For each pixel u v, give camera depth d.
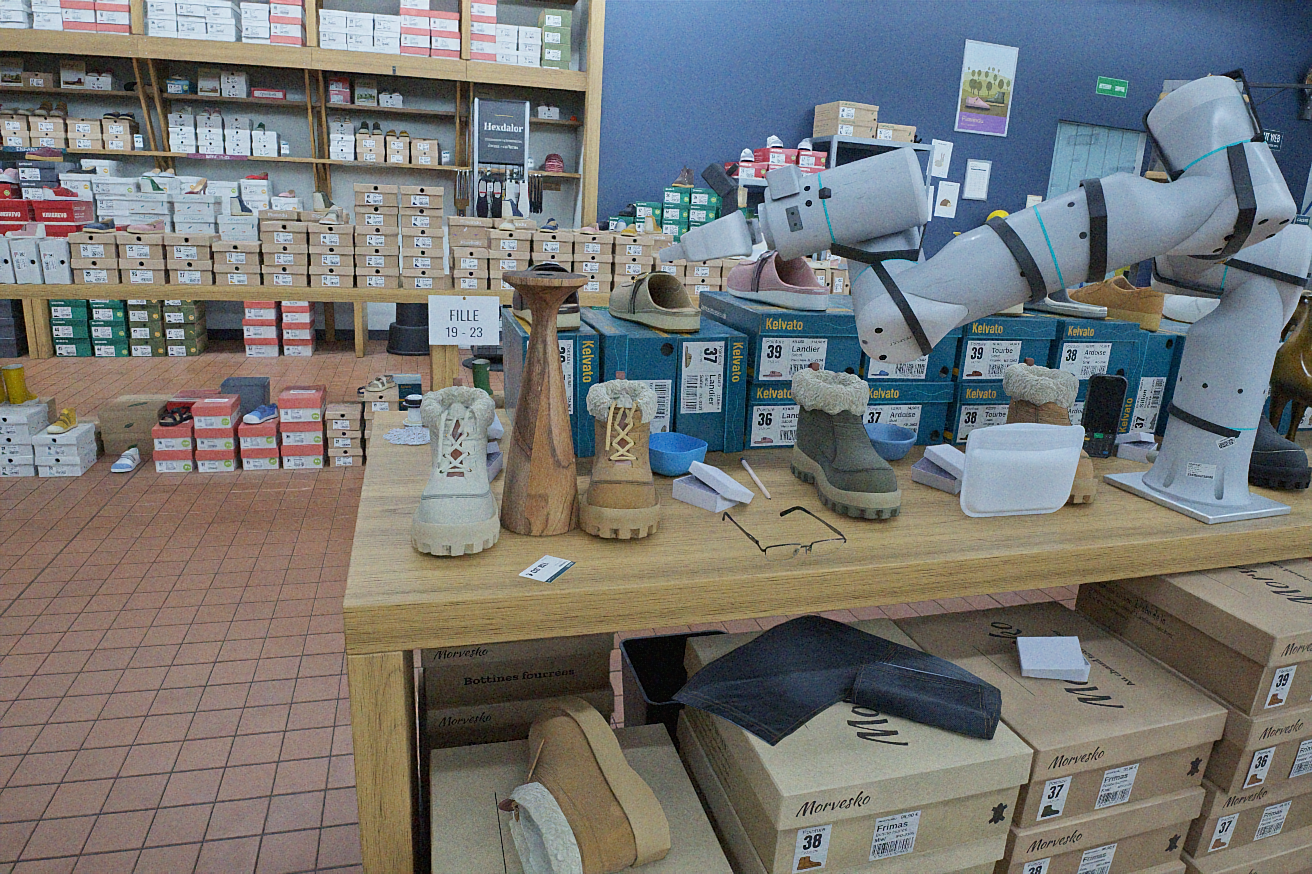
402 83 6.162
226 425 3.381
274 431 3.449
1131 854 1.047
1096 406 1.447
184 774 1.649
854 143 6.518
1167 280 1.189
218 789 1.619
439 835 0.896
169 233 3.234
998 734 0.935
